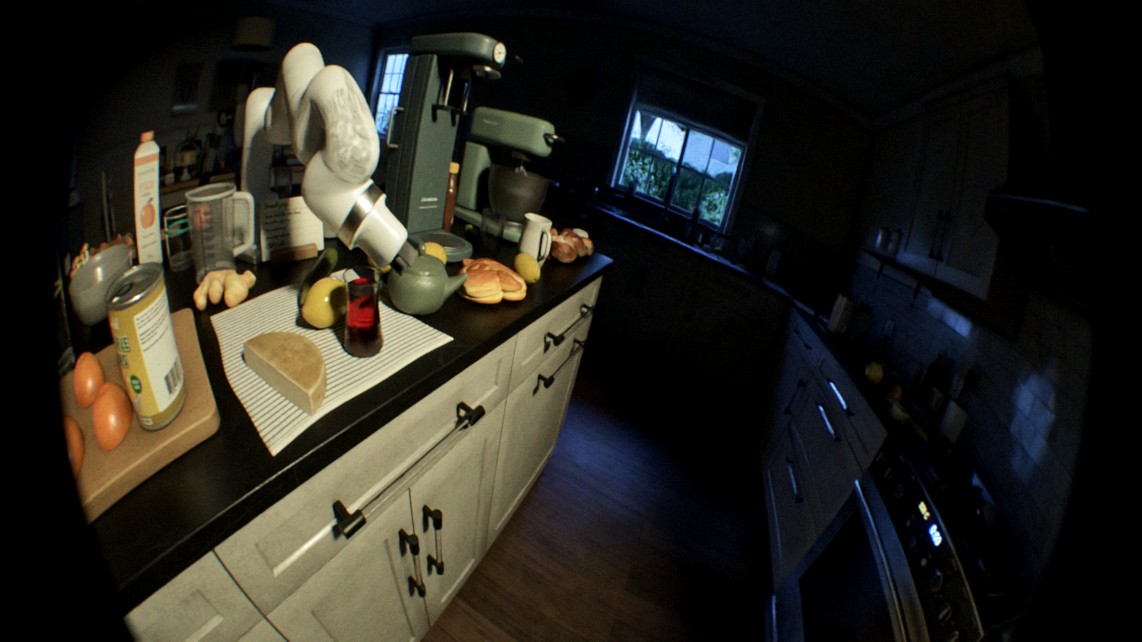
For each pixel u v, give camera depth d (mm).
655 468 1691
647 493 1520
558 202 2730
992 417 420
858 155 2082
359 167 296
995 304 416
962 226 608
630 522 1343
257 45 1274
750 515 1498
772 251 2533
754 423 2126
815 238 2442
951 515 326
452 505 621
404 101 641
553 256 947
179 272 273
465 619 795
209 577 99
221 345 243
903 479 537
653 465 1708
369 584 383
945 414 658
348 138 276
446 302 560
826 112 2134
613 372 2450
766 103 2367
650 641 868
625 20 2640
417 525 488
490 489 799
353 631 346
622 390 2276
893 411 722
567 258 951
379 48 3962
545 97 3176
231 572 130
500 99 3378
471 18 3281
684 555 1231
